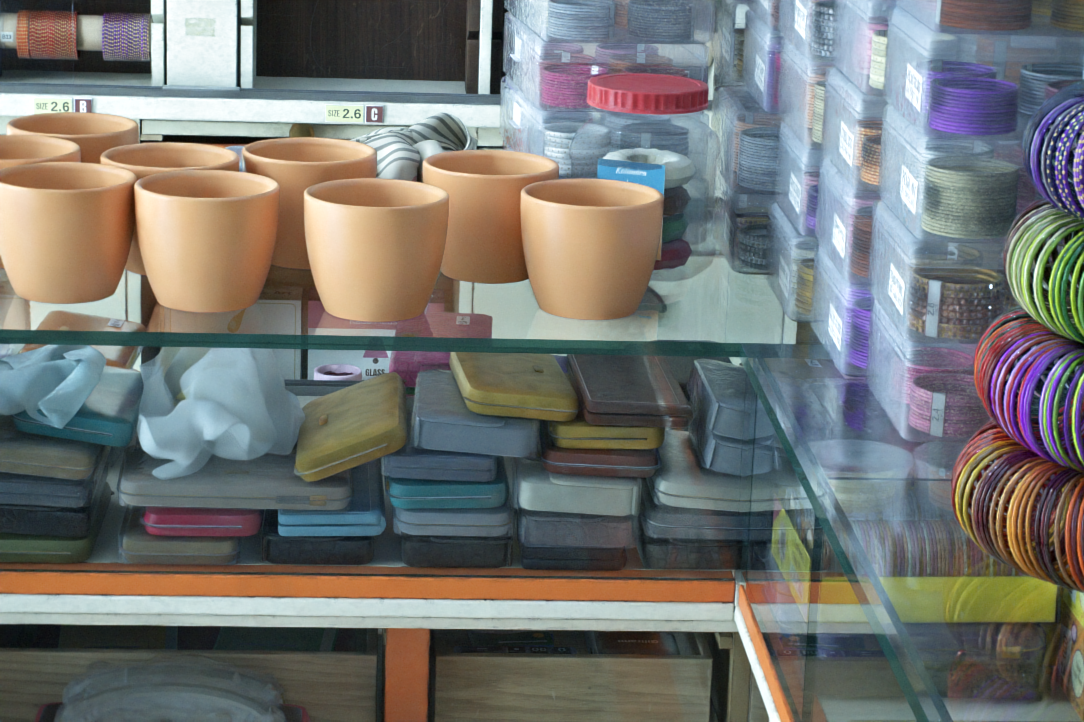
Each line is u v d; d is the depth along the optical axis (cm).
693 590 218.8
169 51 349.9
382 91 358.6
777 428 191.6
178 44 349.8
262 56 366.5
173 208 211.4
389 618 222.1
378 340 210.2
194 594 216.3
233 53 350.5
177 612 216.4
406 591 217.3
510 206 225.0
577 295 216.0
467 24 357.1
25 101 346.8
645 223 215.2
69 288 215.5
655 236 217.0
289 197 227.8
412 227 211.2
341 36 366.4
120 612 216.2
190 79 351.1
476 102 351.0
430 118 254.9
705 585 218.7
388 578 217.0
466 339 210.6
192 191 221.7
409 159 243.8
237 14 350.4
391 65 367.9
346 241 211.0
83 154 235.7
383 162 245.3
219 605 216.5
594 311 216.8
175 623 221.1
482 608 217.9
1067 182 153.6
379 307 213.3
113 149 229.6
